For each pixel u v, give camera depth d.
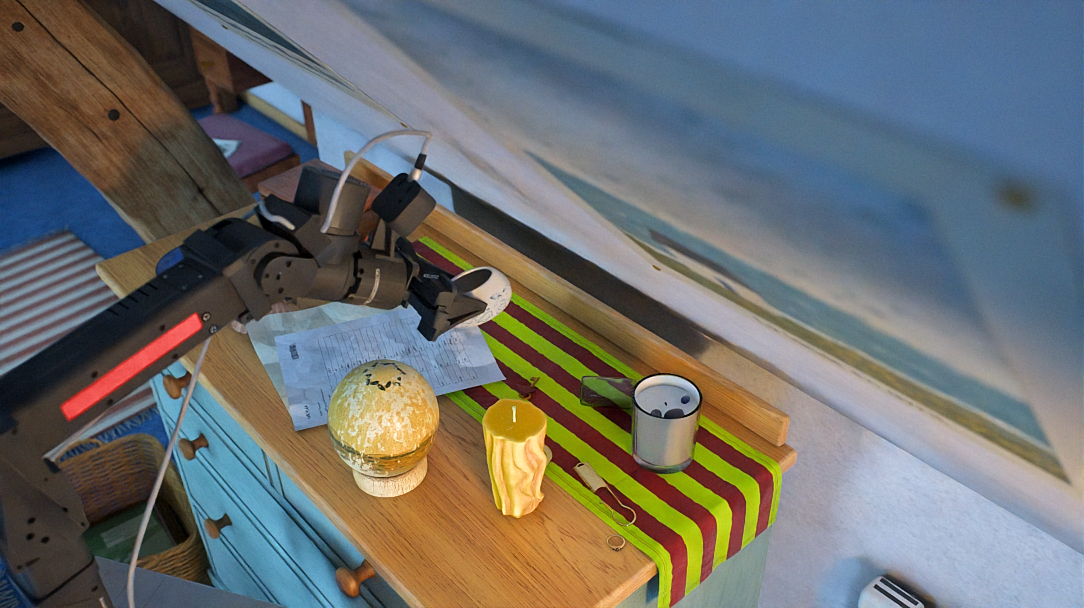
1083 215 0.206
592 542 1.076
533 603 1.012
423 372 1.317
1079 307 0.263
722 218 0.457
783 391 1.431
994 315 0.326
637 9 0.251
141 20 3.665
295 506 1.301
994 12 0.152
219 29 1.498
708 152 0.348
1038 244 0.236
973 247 0.269
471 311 0.978
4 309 2.940
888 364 0.591
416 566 1.054
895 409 0.841
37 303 2.963
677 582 1.093
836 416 1.370
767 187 0.345
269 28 0.939
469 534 1.089
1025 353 0.351
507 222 1.811
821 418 1.394
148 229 1.908
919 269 0.327
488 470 1.169
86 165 1.771
